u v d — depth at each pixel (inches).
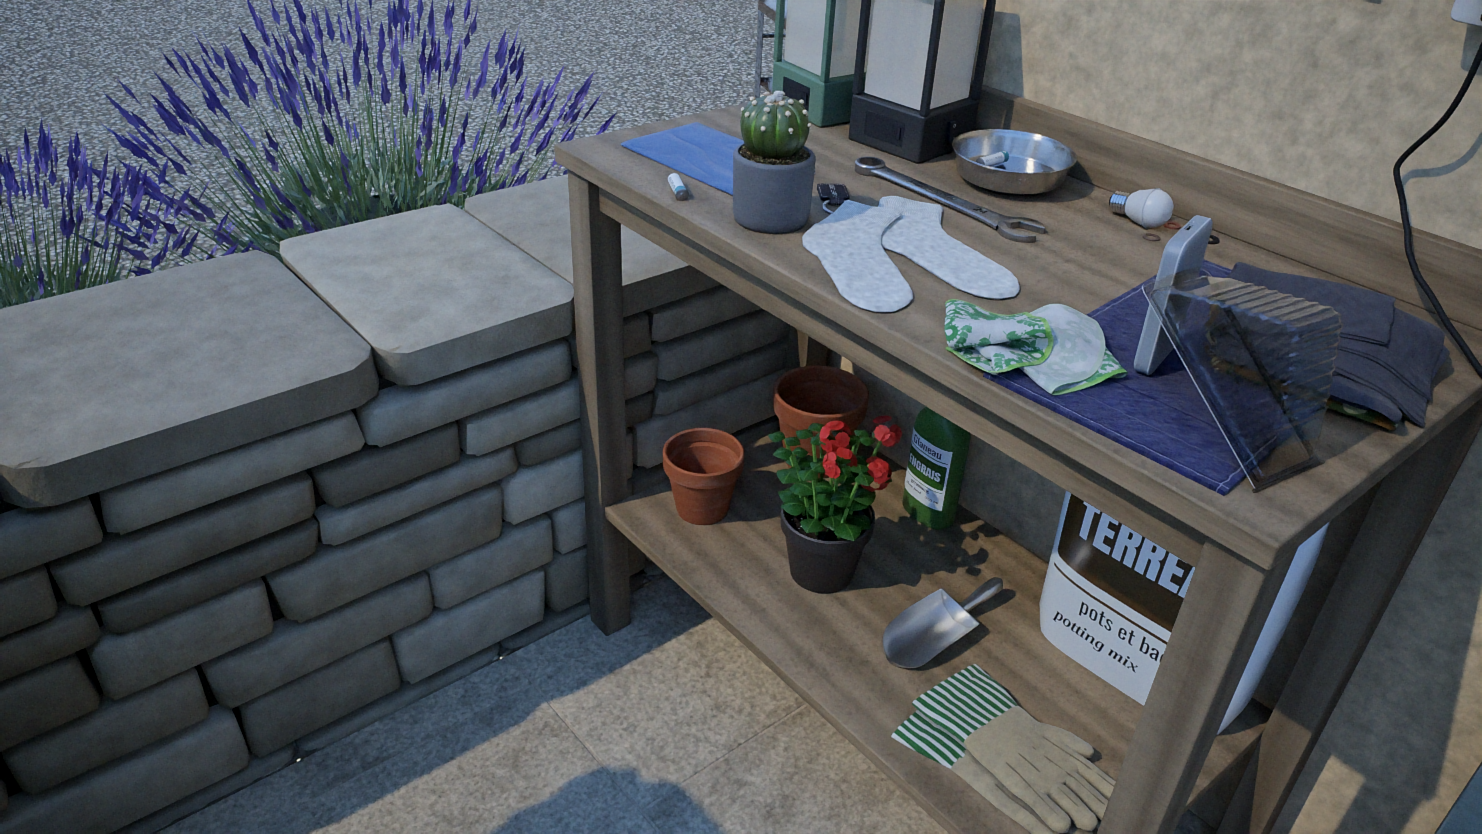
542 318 58.82
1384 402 34.30
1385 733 50.81
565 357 61.44
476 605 65.98
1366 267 43.56
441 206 69.21
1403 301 42.95
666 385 68.87
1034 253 45.24
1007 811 48.28
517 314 57.87
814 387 69.98
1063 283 42.95
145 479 49.18
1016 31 53.73
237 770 59.87
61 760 52.44
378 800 60.16
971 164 49.76
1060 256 45.10
